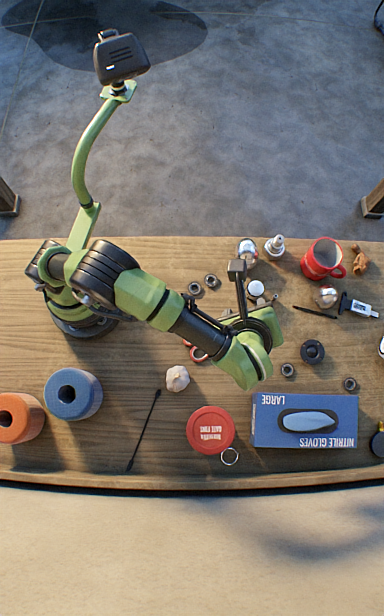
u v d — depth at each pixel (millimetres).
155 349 898
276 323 520
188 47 2239
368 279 939
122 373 884
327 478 751
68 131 2072
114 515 625
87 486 749
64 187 1981
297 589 347
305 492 763
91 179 1991
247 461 837
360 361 889
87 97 2135
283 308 921
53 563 408
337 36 2297
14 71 2209
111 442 847
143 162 2015
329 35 2297
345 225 1930
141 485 750
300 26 2313
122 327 910
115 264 410
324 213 1946
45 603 311
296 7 2371
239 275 501
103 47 532
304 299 926
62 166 2014
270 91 2146
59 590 341
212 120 2085
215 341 434
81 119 2093
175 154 2027
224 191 1972
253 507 676
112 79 558
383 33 2274
